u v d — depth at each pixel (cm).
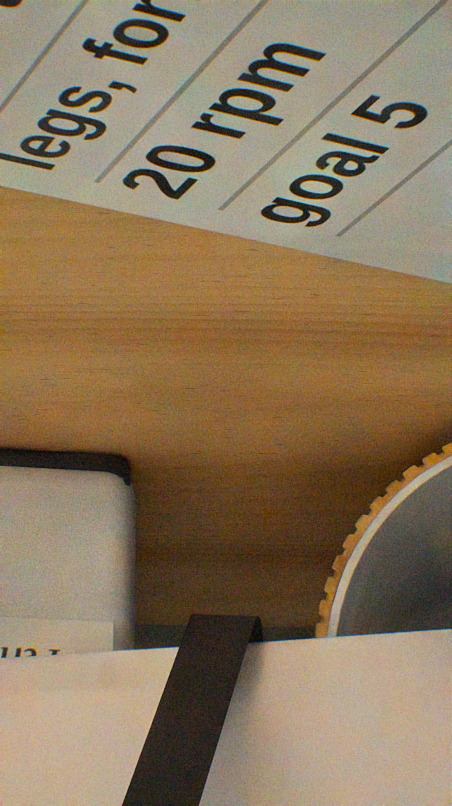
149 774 14.5
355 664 16.1
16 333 39.5
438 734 15.4
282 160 32.5
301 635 60.3
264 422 43.9
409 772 15.1
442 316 38.9
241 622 16.6
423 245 35.3
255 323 39.1
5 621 43.4
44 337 39.7
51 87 30.4
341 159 32.5
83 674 16.3
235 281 37.4
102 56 29.6
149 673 16.2
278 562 53.0
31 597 43.7
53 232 35.6
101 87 30.4
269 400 42.7
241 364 41.0
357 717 15.6
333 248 35.4
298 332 39.5
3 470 44.8
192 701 15.4
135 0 28.3
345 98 30.7
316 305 38.4
